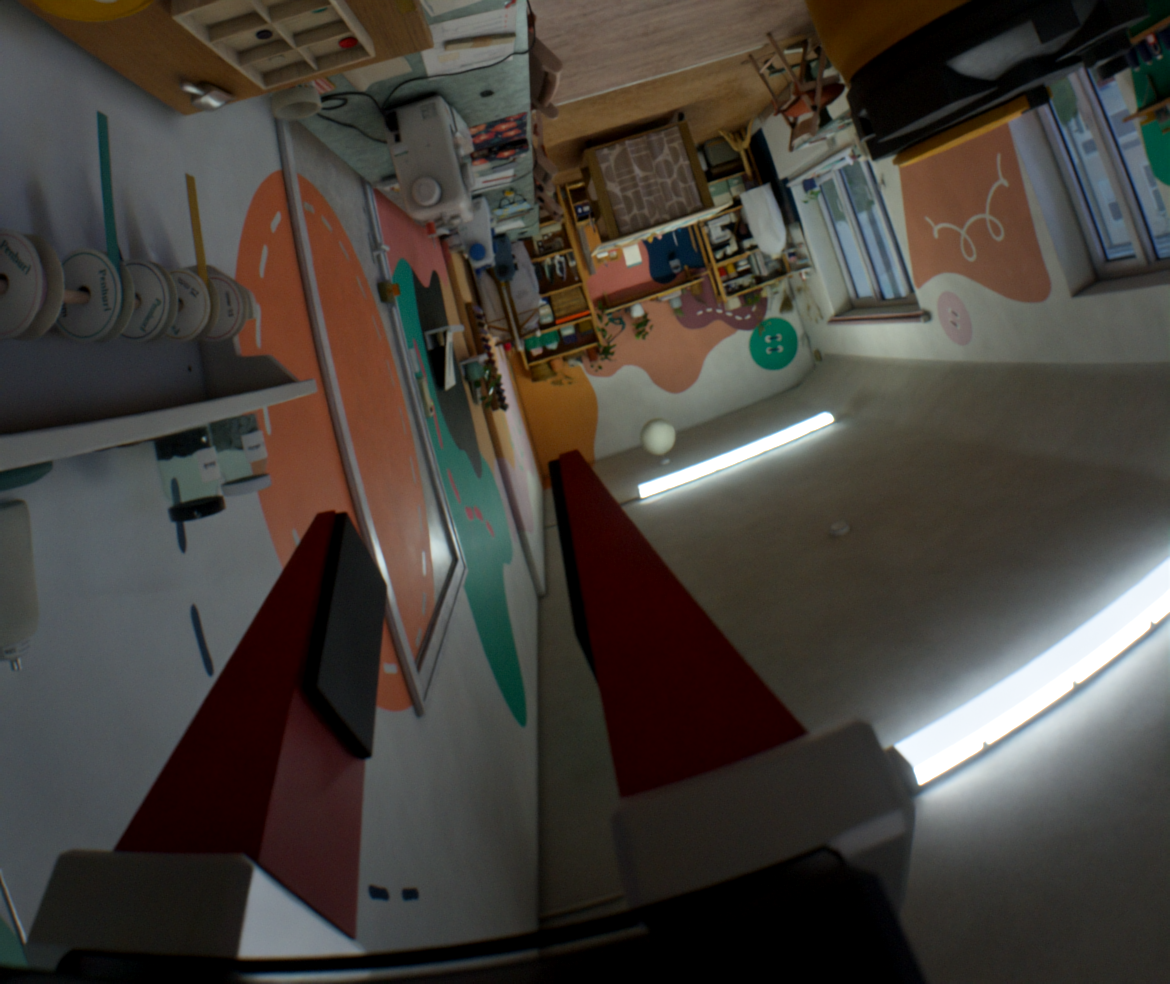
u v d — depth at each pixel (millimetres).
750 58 5315
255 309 897
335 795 60
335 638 75
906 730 1596
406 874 762
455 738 1307
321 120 1694
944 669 1822
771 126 7311
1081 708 1324
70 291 521
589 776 1862
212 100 992
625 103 5489
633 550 78
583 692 2485
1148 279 2990
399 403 2045
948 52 1592
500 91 1904
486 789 1342
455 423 2947
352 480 1326
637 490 5294
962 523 2837
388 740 966
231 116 1294
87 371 592
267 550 868
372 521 1351
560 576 4015
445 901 826
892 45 1761
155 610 561
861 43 1850
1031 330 3851
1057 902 785
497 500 3472
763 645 2465
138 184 853
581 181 7953
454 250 3921
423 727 1152
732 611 2876
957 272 4600
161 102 989
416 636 1375
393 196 2675
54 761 336
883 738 1603
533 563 3806
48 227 622
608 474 6425
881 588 2572
